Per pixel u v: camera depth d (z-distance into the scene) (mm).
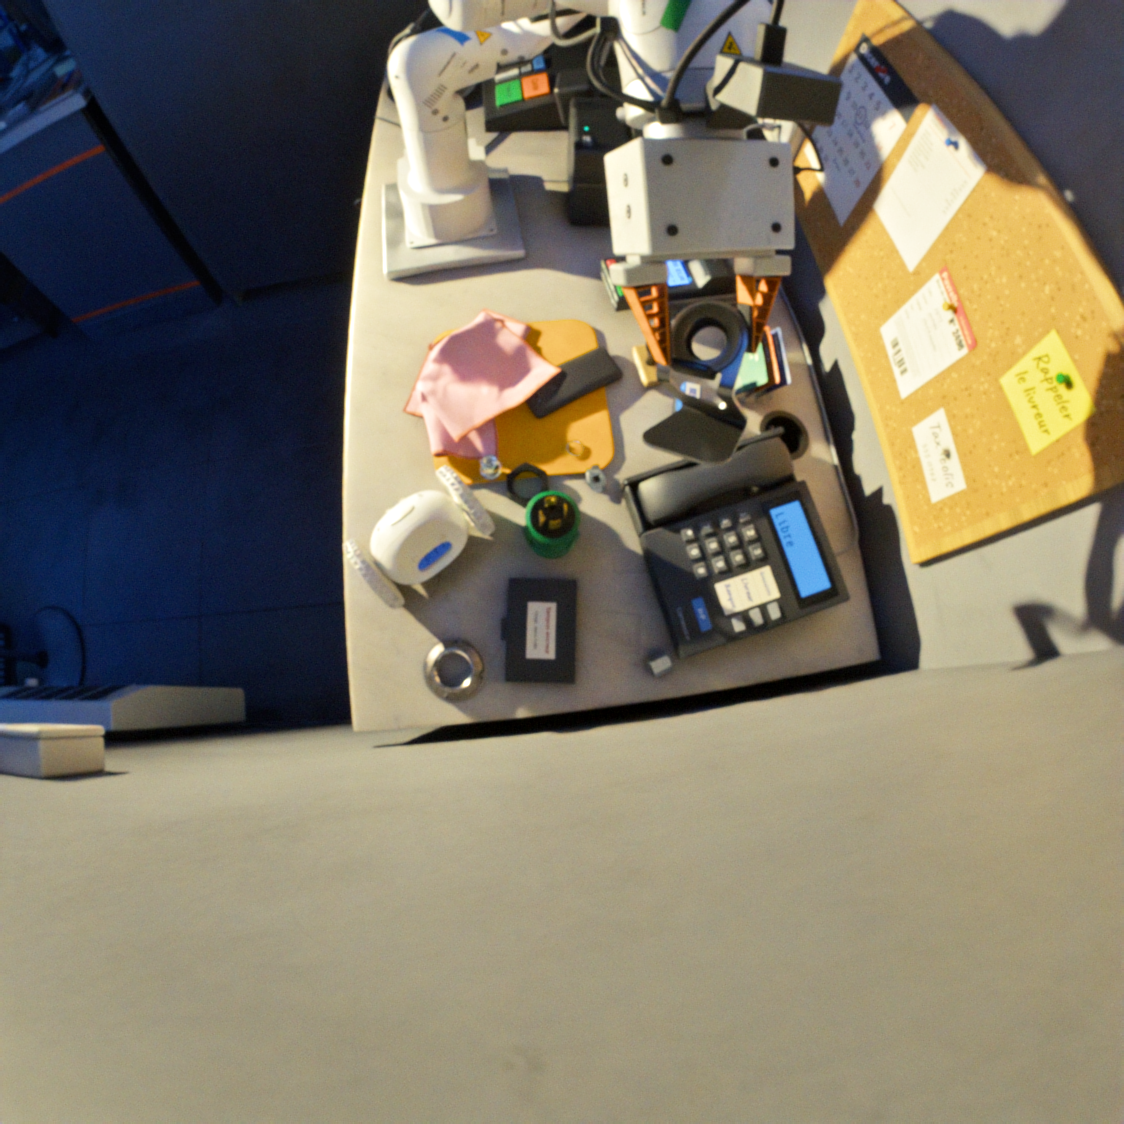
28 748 275
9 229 882
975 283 398
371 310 683
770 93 173
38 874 104
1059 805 100
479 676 571
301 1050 56
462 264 702
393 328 677
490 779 308
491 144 782
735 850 136
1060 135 262
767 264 299
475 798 254
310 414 1438
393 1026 66
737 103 188
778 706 494
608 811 203
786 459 573
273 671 1261
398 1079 52
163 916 98
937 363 472
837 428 703
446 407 625
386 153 767
